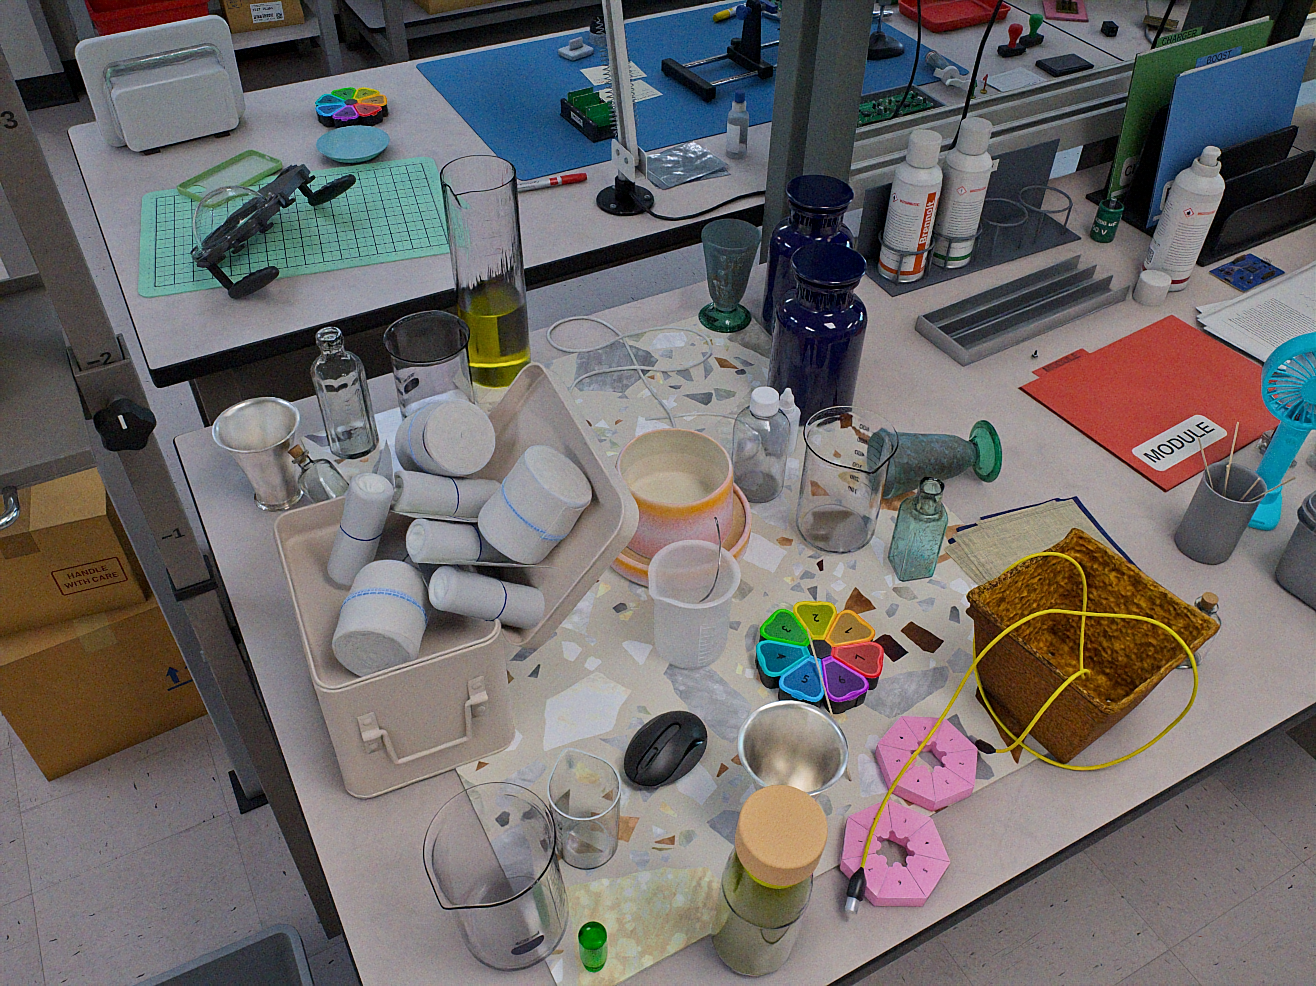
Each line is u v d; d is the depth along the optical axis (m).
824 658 1.058
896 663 1.084
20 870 1.778
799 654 1.063
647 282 3.025
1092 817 0.970
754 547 1.194
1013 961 1.695
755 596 1.144
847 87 1.484
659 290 2.998
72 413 0.850
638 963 0.869
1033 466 1.298
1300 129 1.945
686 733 0.991
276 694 1.051
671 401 1.370
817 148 1.550
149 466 0.966
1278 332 1.485
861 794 0.980
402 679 0.886
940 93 2.026
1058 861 0.957
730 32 2.211
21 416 0.846
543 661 1.080
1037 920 1.743
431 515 0.964
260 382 1.695
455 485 0.976
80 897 1.747
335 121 1.876
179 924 1.718
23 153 0.765
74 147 1.829
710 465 1.194
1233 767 1.948
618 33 1.553
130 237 1.631
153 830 1.832
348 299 1.524
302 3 3.855
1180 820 1.872
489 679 0.932
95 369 0.883
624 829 0.952
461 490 0.978
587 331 1.479
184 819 1.847
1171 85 1.662
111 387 0.897
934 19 2.273
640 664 1.079
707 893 0.911
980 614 0.983
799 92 1.563
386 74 2.051
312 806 0.967
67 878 1.770
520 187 1.735
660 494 1.205
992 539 1.198
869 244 1.592
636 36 2.190
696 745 0.992
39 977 1.657
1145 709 1.053
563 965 0.867
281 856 1.802
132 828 1.834
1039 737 1.014
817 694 1.029
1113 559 1.025
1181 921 1.745
